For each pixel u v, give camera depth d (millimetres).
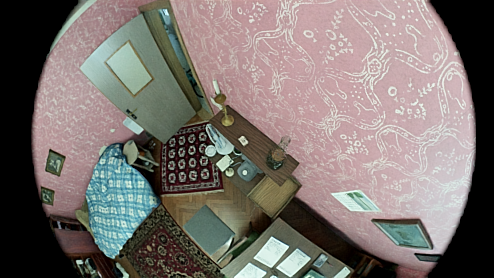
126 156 1587
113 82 952
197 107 2512
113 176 1425
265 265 999
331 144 476
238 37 404
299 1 191
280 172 787
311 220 1806
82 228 1005
